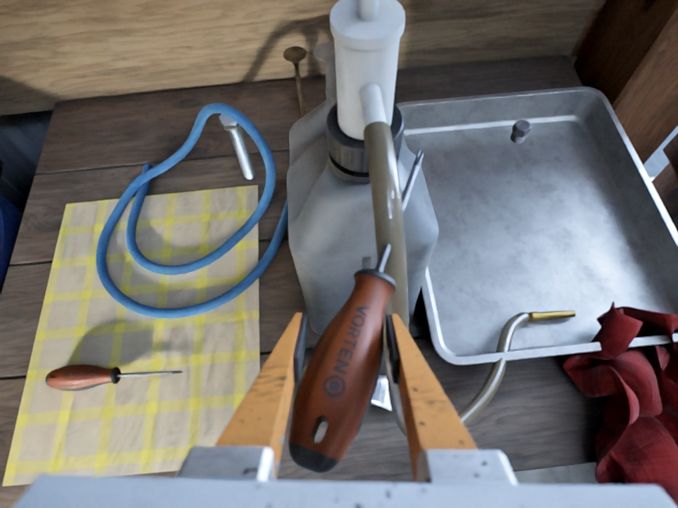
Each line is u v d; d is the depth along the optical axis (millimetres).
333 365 155
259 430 109
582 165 596
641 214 536
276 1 589
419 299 516
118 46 624
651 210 521
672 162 744
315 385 153
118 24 595
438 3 612
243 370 484
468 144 620
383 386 458
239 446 101
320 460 146
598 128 603
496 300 511
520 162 602
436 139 626
